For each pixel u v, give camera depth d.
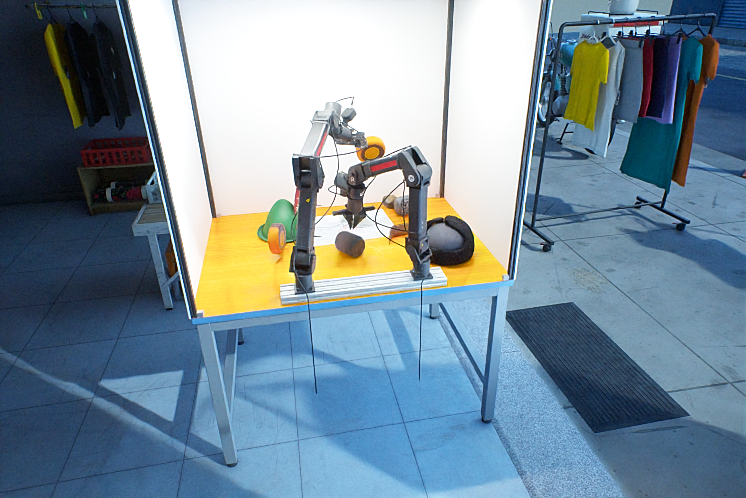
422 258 1.806
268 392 2.389
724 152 5.459
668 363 2.531
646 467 2.004
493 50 1.845
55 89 4.160
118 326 2.872
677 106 3.403
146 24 1.518
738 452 2.067
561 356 2.574
